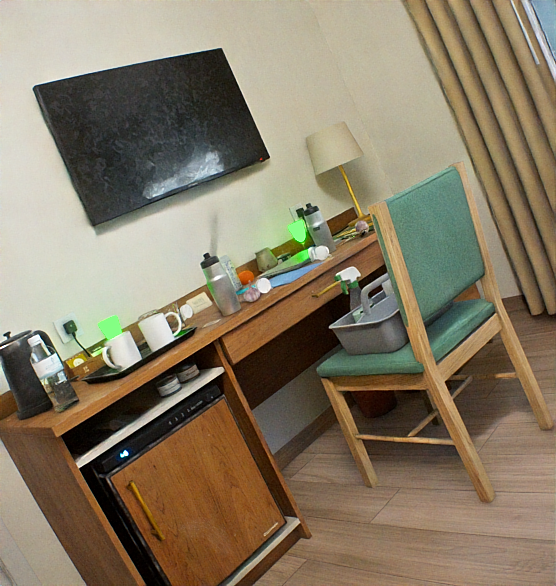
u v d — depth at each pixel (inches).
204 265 74.50
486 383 97.87
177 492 64.50
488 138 104.29
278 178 111.25
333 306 111.36
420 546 64.99
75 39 87.89
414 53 116.73
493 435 81.20
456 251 69.66
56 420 57.88
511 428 80.77
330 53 128.27
